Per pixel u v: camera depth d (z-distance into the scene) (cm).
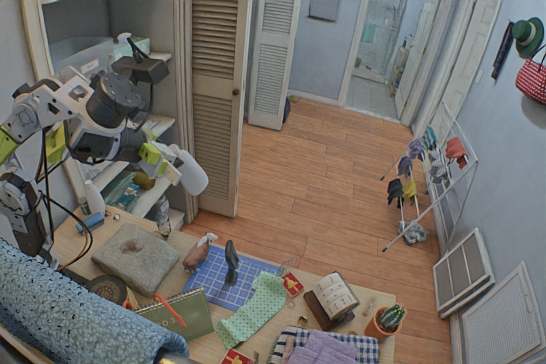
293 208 231.0
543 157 111.0
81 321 11.9
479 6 226.1
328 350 55.5
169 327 58.3
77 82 34.1
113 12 119.4
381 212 237.4
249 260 83.7
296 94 399.2
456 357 138.2
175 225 190.2
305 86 388.9
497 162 157.3
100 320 12.1
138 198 150.5
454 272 168.8
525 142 129.0
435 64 311.6
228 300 73.3
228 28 129.9
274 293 76.0
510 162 142.3
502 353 101.0
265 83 290.1
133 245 76.9
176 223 191.6
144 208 147.9
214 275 78.6
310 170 271.3
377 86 489.6
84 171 107.8
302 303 74.9
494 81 171.9
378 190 259.6
